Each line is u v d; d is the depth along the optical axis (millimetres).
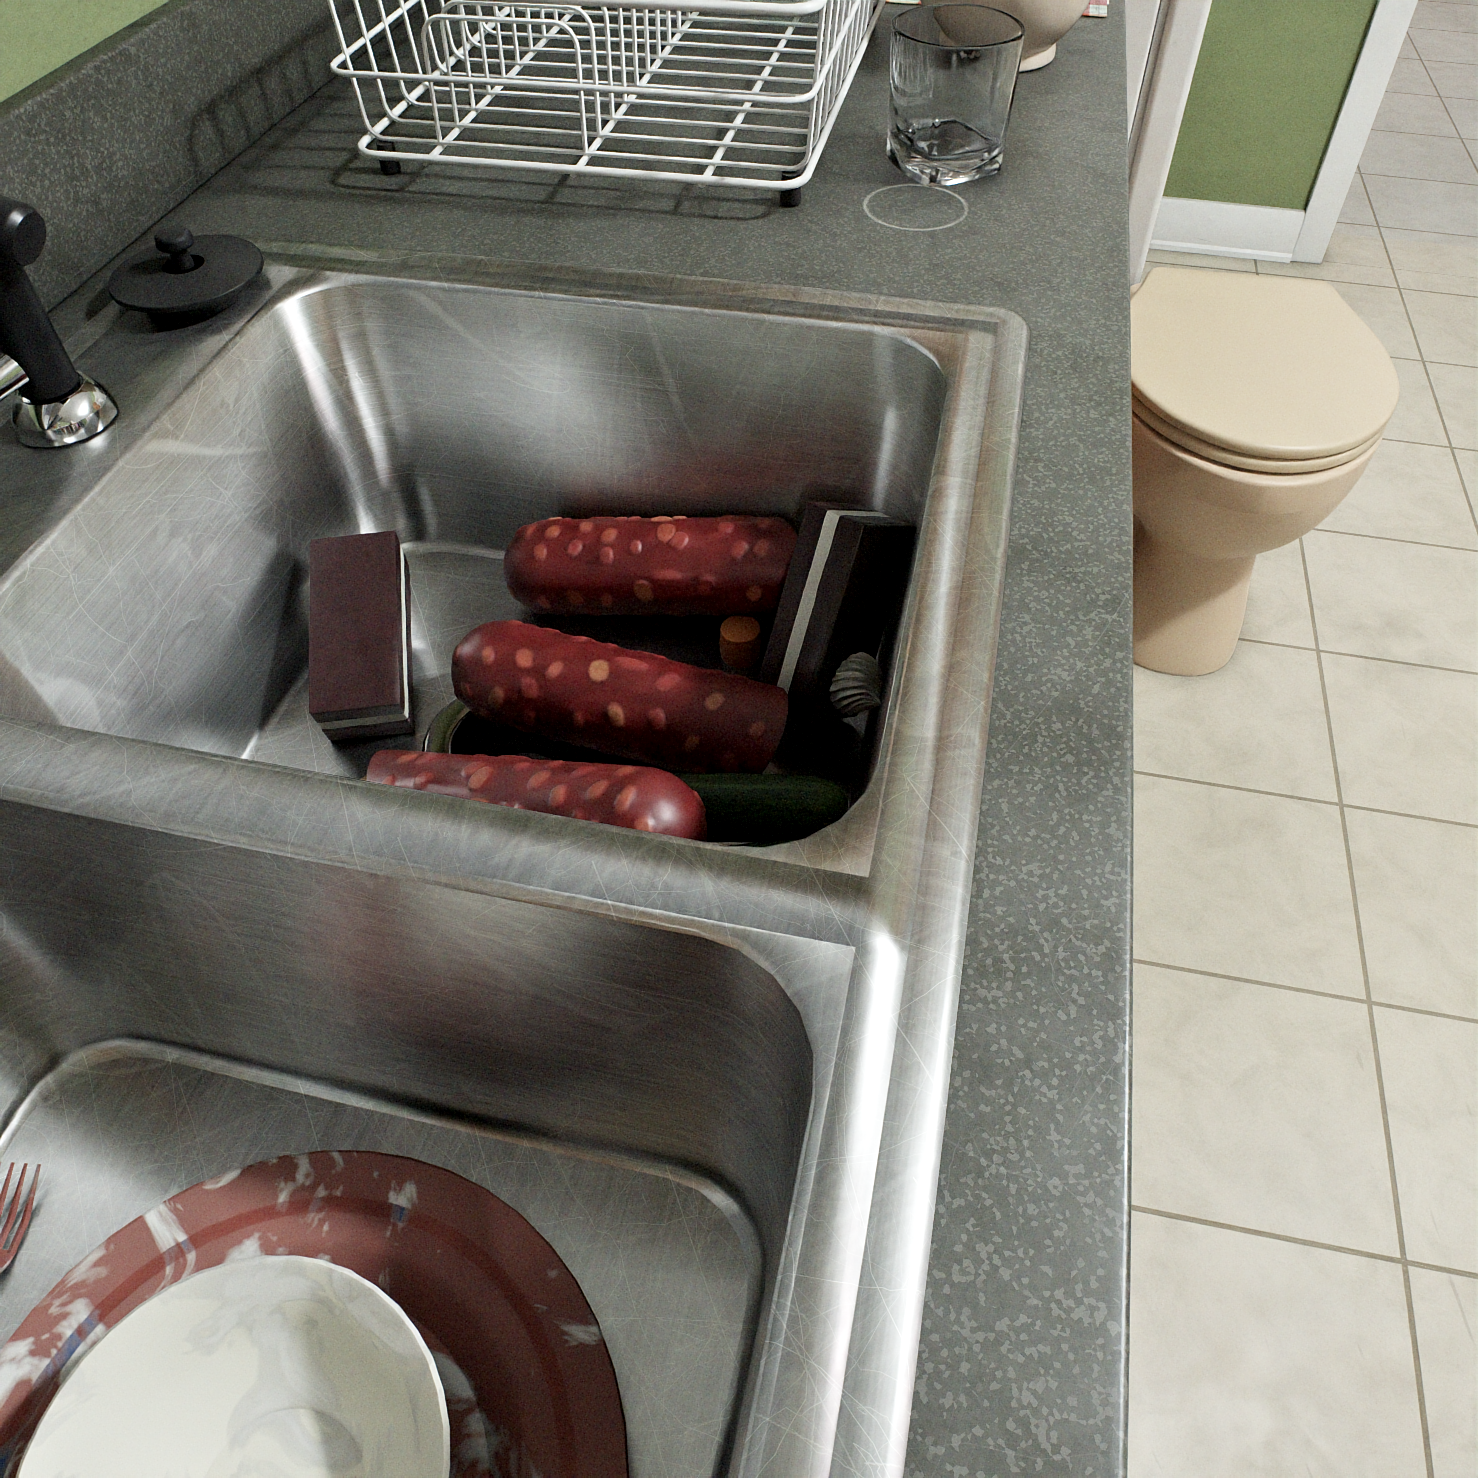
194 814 411
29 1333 454
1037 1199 320
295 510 701
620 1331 472
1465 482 2007
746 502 724
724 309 640
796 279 666
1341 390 1419
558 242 701
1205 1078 1292
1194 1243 1174
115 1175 516
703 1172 510
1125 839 401
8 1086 529
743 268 676
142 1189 512
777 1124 422
